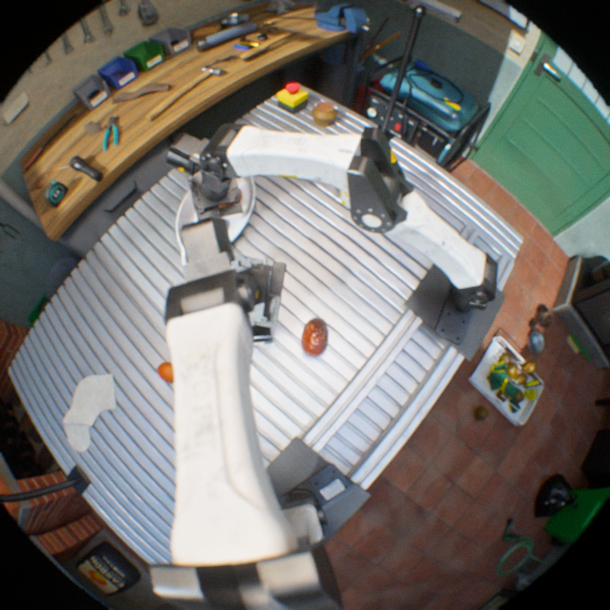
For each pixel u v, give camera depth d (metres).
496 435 1.327
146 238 0.683
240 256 0.421
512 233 0.700
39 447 1.186
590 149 0.959
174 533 0.117
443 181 0.735
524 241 1.649
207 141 0.436
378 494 1.255
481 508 1.212
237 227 0.674
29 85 0.494
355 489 0.492
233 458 0.148
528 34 0.669
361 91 1.677
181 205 0.653
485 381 1.387
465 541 1.155
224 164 0.399
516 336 1.476
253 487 0.137
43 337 0.595
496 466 1.278
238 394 0.181
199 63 0.826
